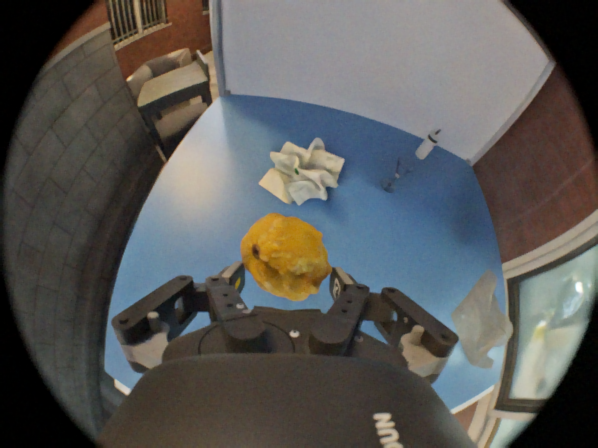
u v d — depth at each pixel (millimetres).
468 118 646
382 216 590
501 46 224
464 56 386
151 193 512
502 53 250
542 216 388
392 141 789
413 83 610
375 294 105
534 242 428
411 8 304
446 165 803
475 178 830
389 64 566
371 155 713
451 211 661
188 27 1957
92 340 636
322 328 54
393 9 336
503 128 560
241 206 537
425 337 58
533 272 421
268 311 75
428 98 649
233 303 68
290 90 775
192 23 1969
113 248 996
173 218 490
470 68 419
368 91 714
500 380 340
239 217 522
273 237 114
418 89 628
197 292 90
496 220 709
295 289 121
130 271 399
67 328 424
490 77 394
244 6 390
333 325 55
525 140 461
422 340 59
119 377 247
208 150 616
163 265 428
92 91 447
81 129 492
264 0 372
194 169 573
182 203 515
